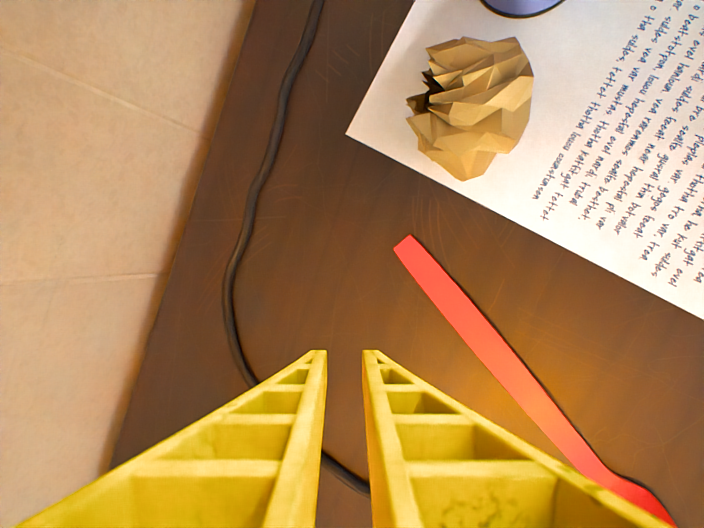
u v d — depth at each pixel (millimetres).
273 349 250
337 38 233
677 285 191
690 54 187
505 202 211
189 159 280
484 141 185
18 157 180
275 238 247
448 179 218
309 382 79
